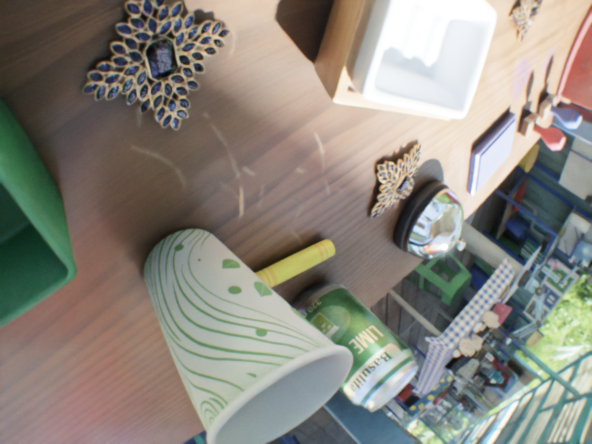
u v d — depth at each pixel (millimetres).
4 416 187
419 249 355
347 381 269
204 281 171
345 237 317
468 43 209
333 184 268
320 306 303
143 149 165
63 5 105
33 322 168
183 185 191
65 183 146
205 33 144
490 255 2731
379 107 195
